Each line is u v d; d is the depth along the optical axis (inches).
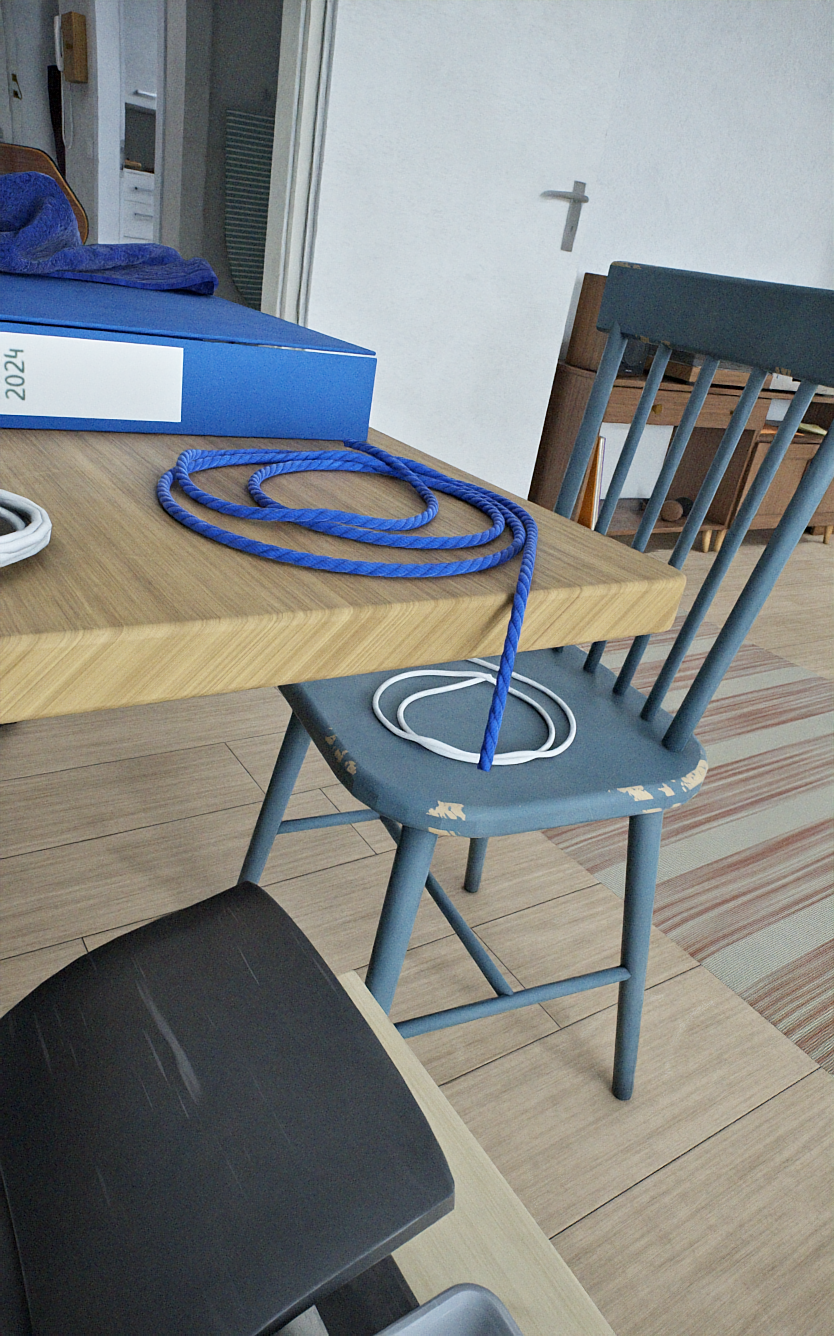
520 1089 40.30
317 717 31.98
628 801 30.63
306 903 49.10
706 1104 41.18
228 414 18.46
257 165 145.87
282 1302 6.57
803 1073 43.78
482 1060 41.42
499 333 103.91
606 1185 36.70
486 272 99.92
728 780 69.14
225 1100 7.88
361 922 48.41
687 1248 34.85
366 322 96.70
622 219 113.41
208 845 52.33
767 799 67.43
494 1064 41.32
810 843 62.67
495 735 11.74
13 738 59.37
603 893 54.09
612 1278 33.35
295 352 18.66
